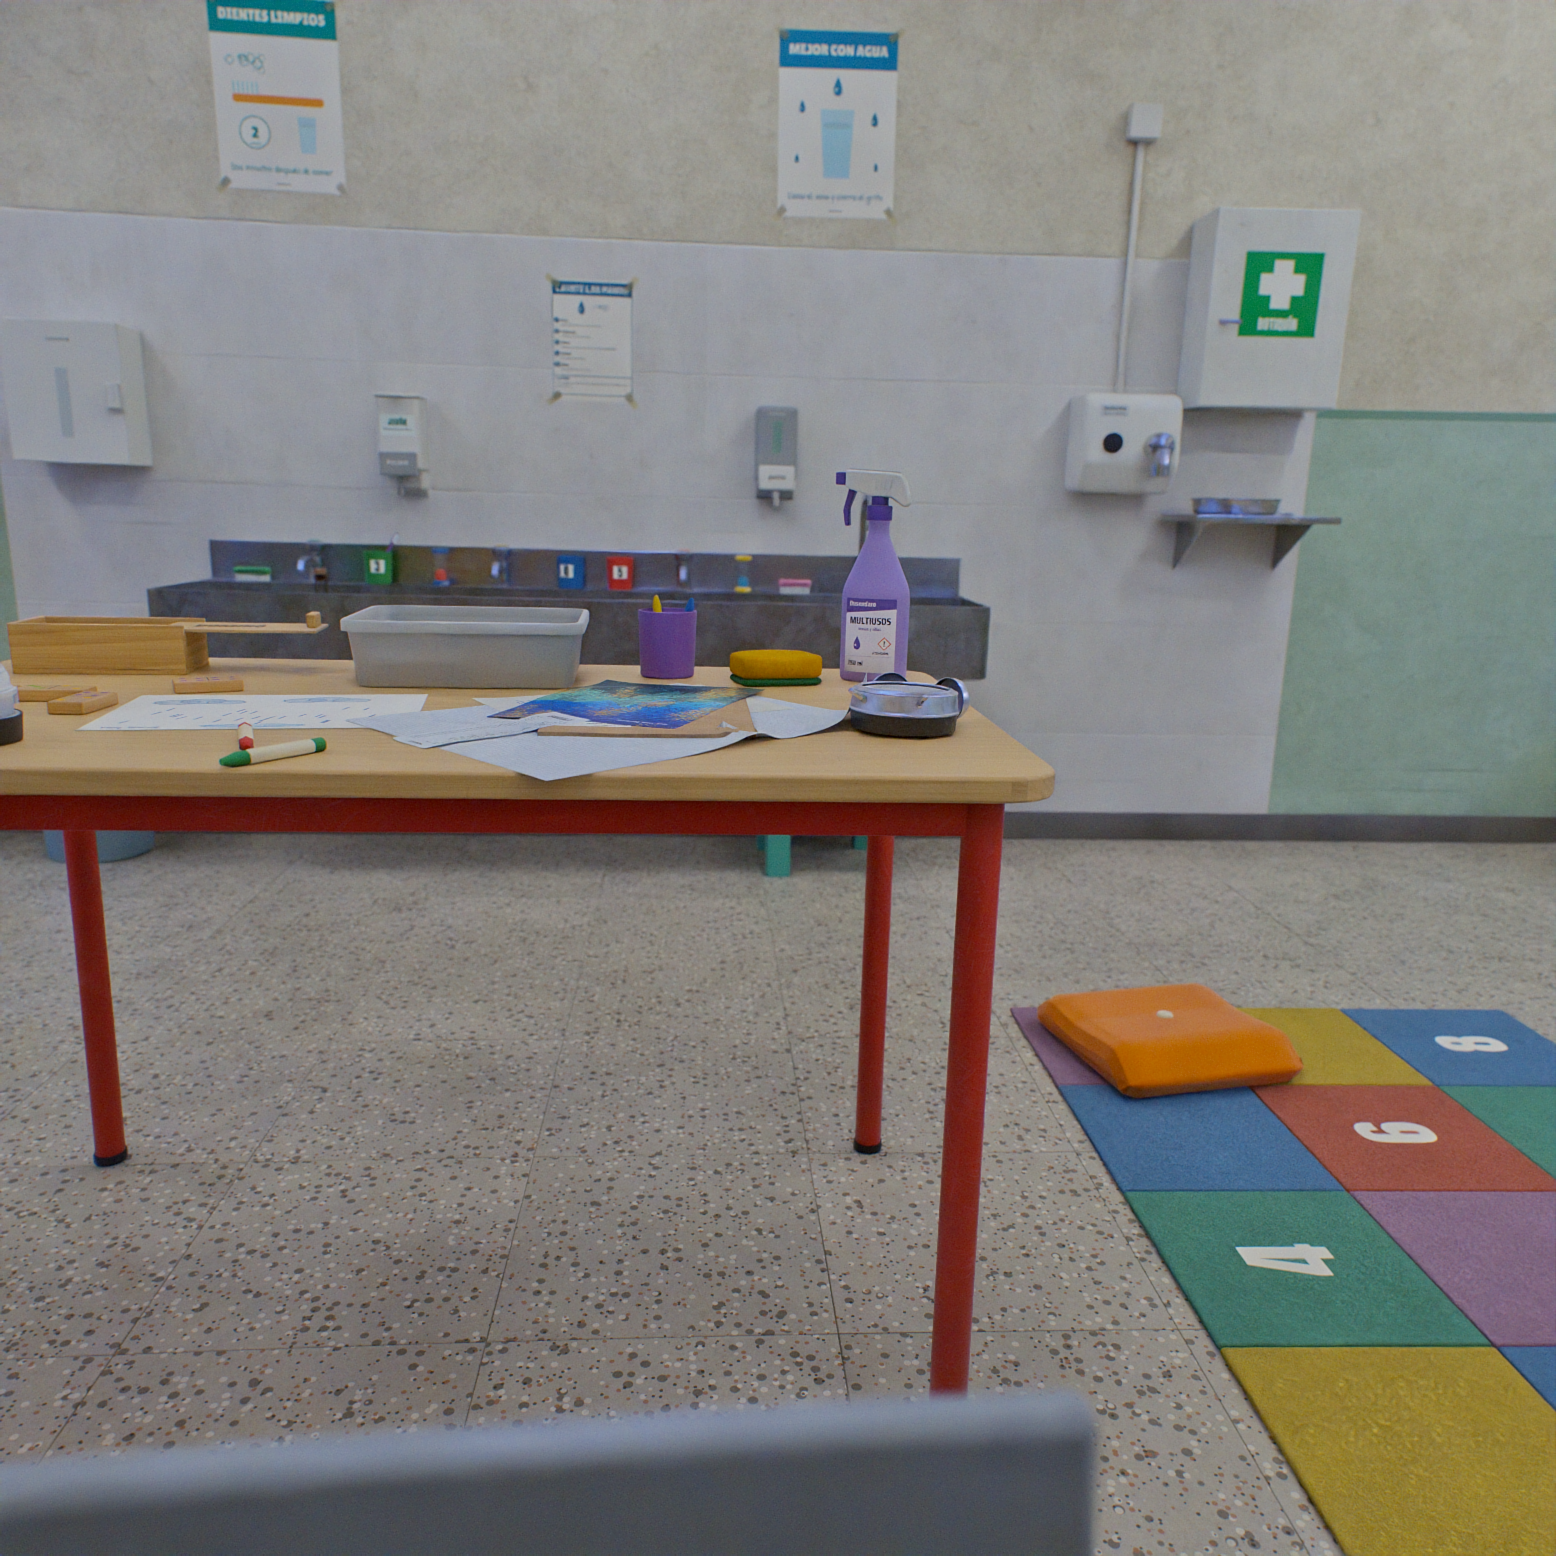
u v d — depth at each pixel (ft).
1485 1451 4.186
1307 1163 5.956
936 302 10.654
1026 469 11.015
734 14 10.071
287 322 10.372
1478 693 11.743
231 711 4.157
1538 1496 4.009
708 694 4.703
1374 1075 6.915
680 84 10.157
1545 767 11.950
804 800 3.440
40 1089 6.452
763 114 10.244
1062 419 10.938
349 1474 1.006
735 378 10.688
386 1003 7.601
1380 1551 3.773
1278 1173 5.858
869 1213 5.477
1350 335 10.935
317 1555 1.005
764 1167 5.830
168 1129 6.071
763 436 10.464
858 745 3.866
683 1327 4.701
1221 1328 4.742
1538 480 11.327
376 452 10.642
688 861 10.738
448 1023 7.332
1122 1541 3.804
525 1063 6.838
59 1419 4.208
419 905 9.420
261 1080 6.584
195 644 5.080
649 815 3.577
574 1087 6.573
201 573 10.777
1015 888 10.209
